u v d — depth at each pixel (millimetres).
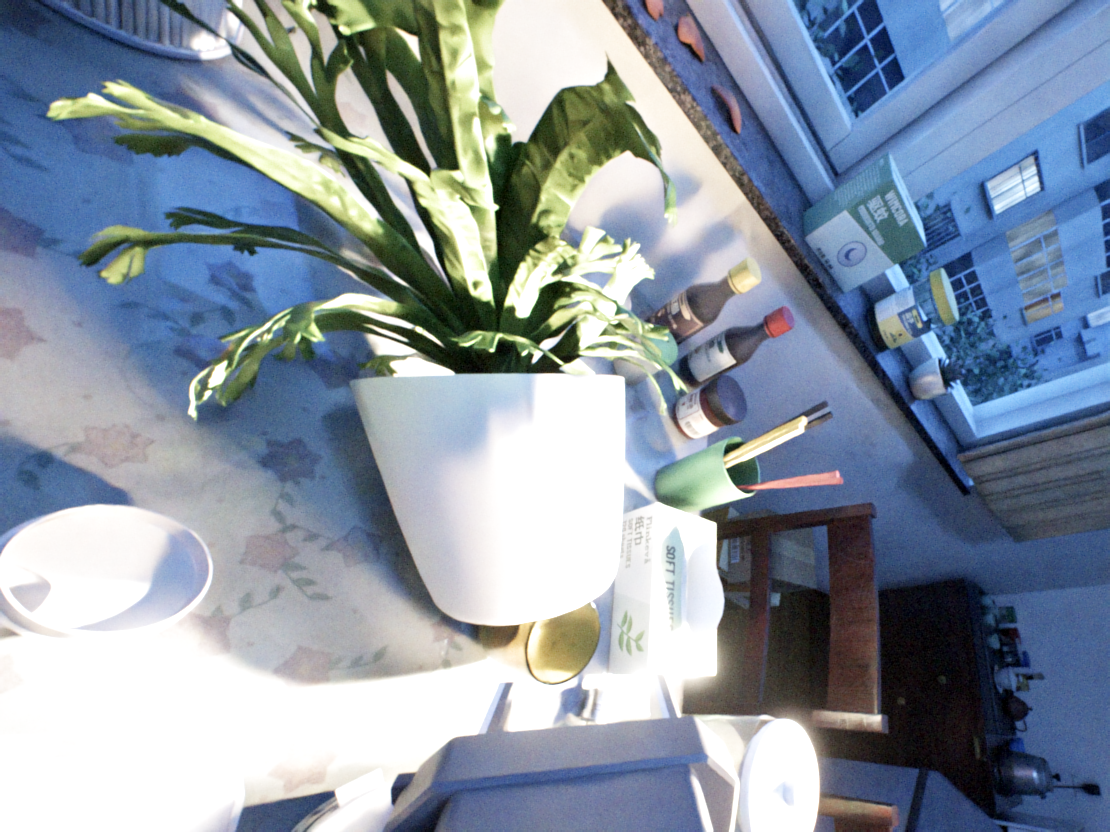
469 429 263
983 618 1777
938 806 1363
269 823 298
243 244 251
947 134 613
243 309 341
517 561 298
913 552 1729
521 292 271
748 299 748
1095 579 1846
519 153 259
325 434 364
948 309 733
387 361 386
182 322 316
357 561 362
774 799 360
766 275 705
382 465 288
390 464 281
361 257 410
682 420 668
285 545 332
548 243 233
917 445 1088
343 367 382
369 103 444
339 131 232
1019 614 2062
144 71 327
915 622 1917
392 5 215
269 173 211
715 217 630
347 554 358
